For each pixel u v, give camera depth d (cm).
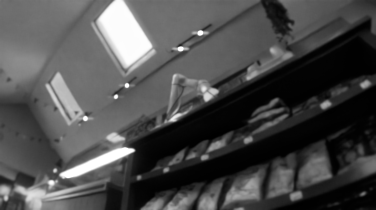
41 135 664.6
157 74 411.3
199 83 129.4
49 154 659.2
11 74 465.4
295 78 71.6
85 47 452.6
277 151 72.8
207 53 361.0
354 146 44.8
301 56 63.3
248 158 75.7
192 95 389.2
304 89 76.7
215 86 356.2
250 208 49.4
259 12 303.3
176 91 150.8
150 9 365.2
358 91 45.0
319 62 65.0
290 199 43.6
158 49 390.5
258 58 319.9
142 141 104.7
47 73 543.9
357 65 65.5
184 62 382.4
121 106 476.1
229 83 335.7
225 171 85.8
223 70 362.3
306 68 67.5
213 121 91.8
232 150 66.0
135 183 95.1
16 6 293.0
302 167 55.3
